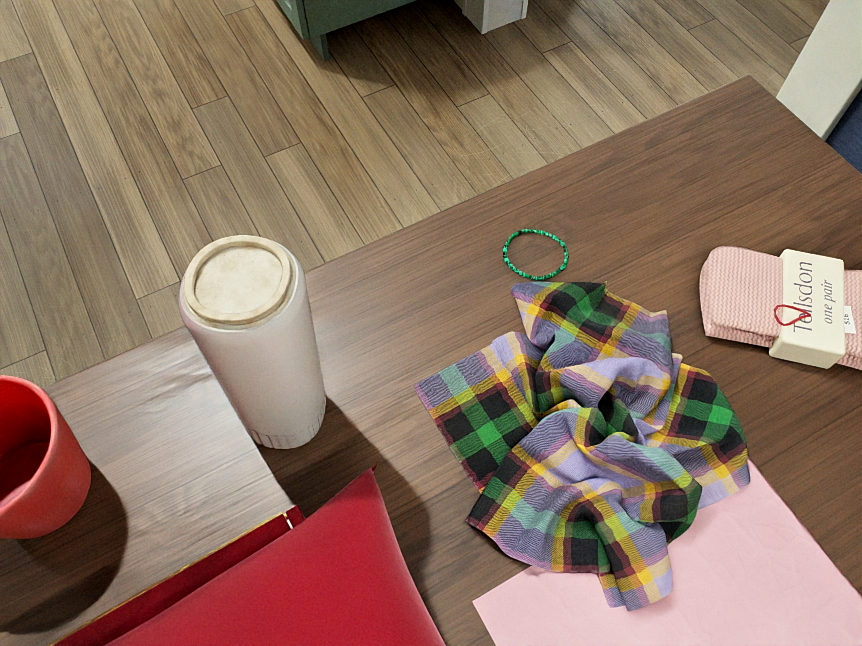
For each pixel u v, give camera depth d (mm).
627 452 516
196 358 616
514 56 2078
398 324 632
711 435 562
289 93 2006
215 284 410
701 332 627
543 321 624
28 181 1849
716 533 541
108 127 1942
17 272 1711
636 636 506
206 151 1900
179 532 543
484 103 1985
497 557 533
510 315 636
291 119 1957
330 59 2074
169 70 2051
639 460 516
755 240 676
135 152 1898
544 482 556
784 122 750
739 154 728
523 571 527
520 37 2118
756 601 517
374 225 1778
